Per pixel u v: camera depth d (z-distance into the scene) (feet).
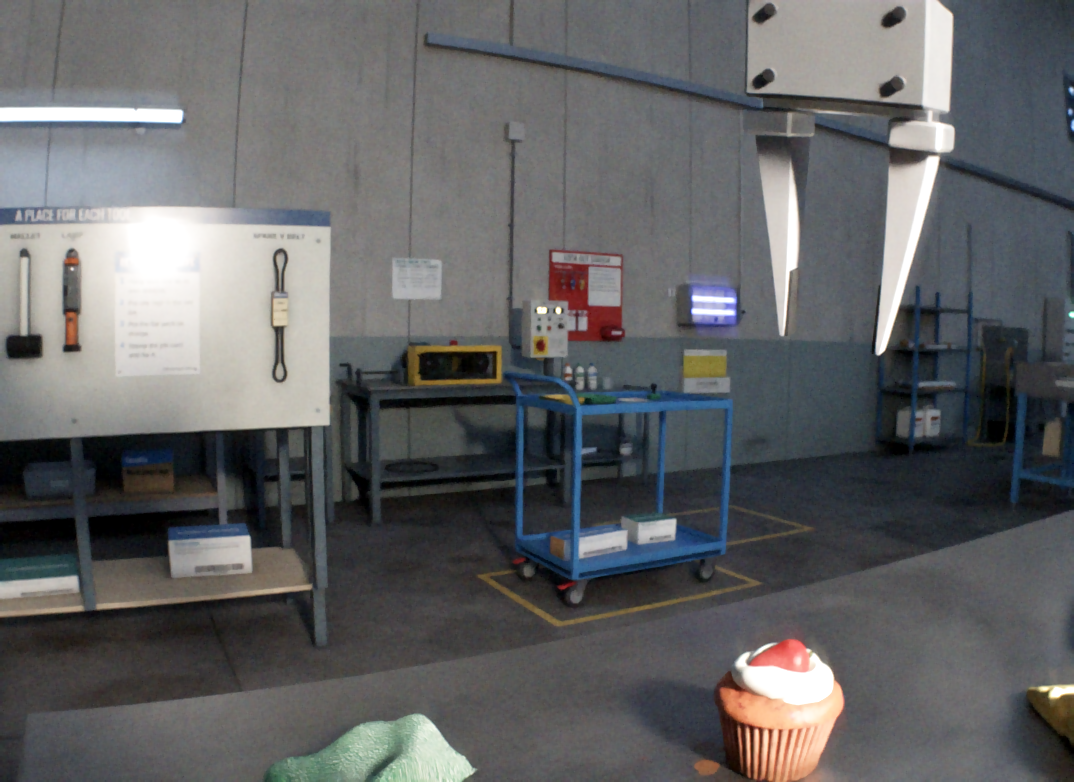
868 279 24.490
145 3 13.884
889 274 1.122
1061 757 1.387
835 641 2.121
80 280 7.334
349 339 16.868
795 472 21.320
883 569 2.776
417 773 1.336
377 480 15.144
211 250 7.960
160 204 14.652
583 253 19.320
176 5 14.197
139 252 7.594
